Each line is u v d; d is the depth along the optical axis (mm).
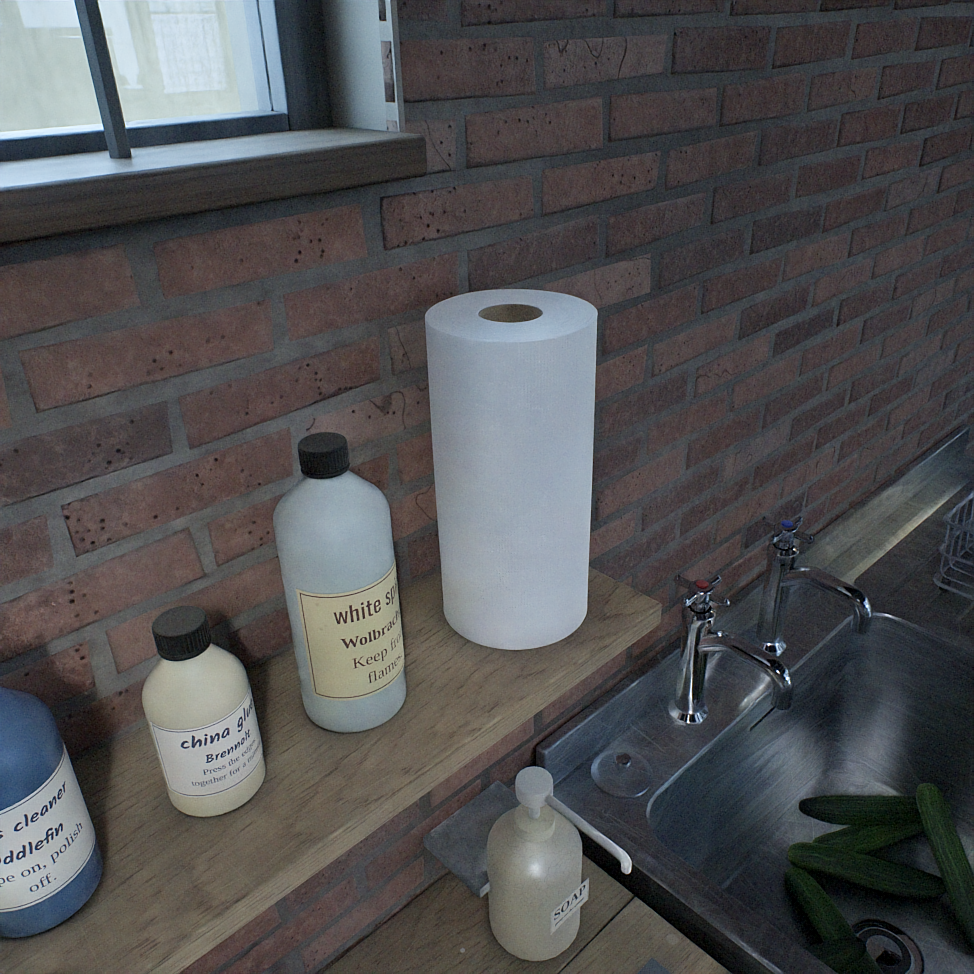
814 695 1176
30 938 428
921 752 1218
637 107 691
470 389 523
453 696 571
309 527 473
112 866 463
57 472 468
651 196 747
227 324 508
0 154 460
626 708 996
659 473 904
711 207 814
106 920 435
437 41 544
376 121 559
